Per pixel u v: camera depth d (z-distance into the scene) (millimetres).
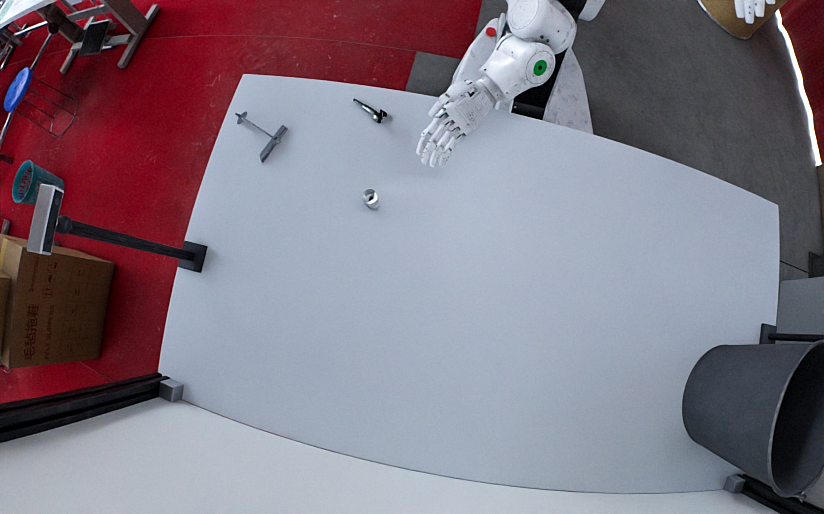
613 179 681
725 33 1610
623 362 631
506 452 611
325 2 1600
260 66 1547
